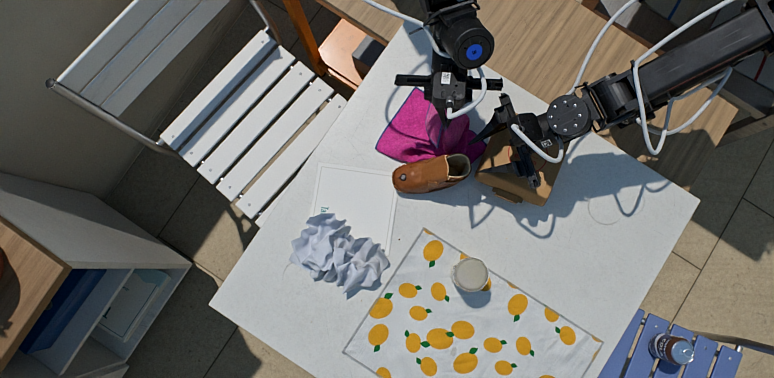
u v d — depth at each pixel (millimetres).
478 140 936
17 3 1057
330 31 1849
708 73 848
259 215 1337
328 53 1683
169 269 1609
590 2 1399
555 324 1004
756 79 1396
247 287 1010
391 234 1023
